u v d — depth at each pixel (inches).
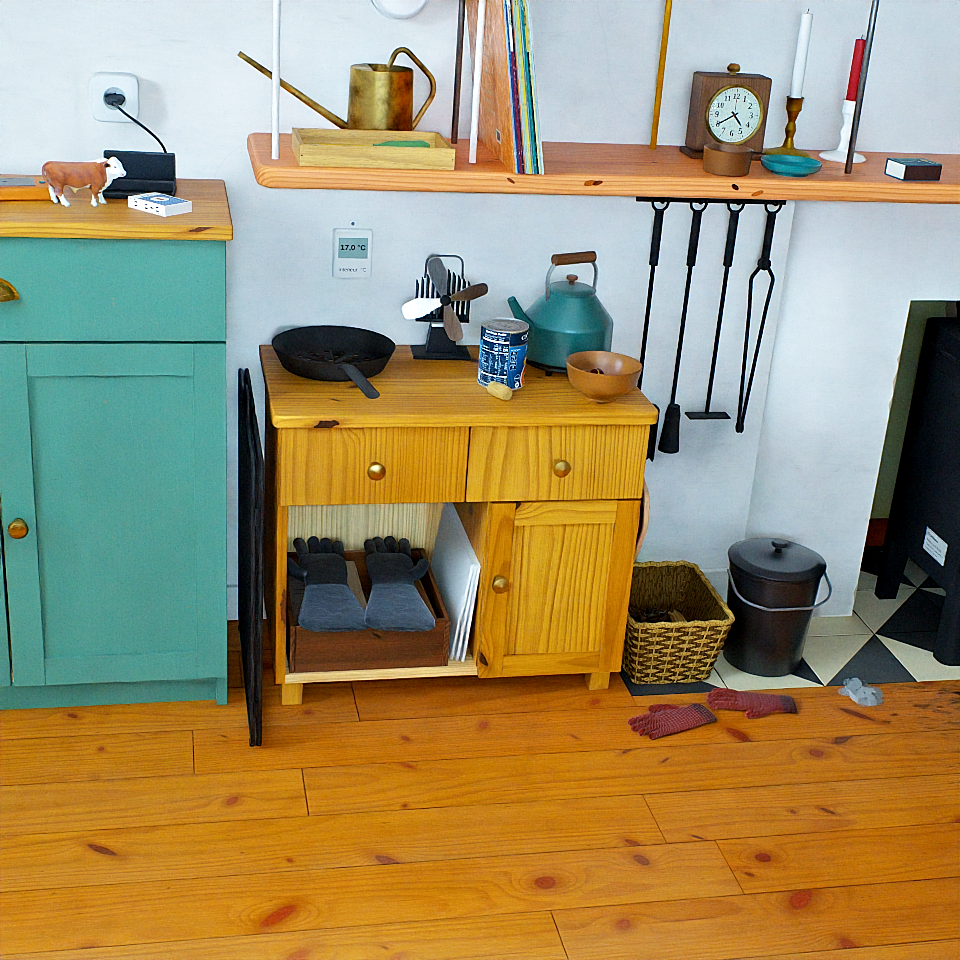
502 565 105.28
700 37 108.24
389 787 99.19
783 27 109.18
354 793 98.30
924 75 112.89
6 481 96.43
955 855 96.35
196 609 102.93
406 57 104.59
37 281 91.65
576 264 113.39
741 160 100.08
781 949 86.73
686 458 122.15
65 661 102.51
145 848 91.48
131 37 100.39
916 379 123.25
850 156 104.00
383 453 99.93
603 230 112.72
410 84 101.55
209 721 105.19
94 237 90.60
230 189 105.83
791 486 121.63
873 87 112.46
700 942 86.83
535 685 112.81
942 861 95.66
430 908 88.05
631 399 104.56
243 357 111.04
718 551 126.42
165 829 93.37
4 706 104.70
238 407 111.10
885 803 101.32
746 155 100.12
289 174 93.72
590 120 109.08
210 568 101.87
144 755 100.77
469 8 102.51
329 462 99.41
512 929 86.78
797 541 123.33
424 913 87.59
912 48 111.83
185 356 95.48
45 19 98.85
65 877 88.44
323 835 93.88
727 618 113.49
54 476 97.28
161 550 100.94
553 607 107.91
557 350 107.24
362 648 106.89
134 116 101.06
